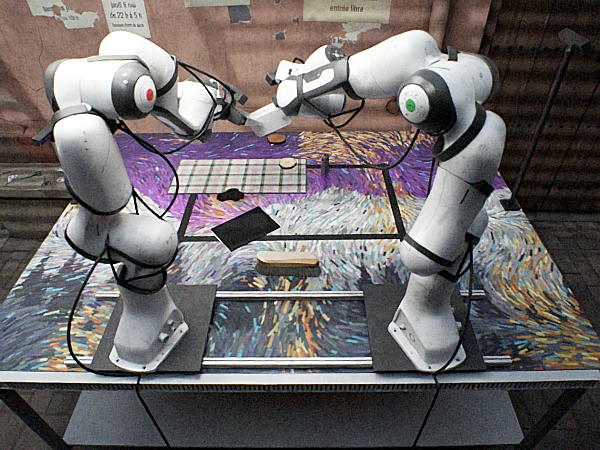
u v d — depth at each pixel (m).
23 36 2.113
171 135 2.032
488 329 1.182
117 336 1.059
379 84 0.848
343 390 1.091
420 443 1.530
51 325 1.199
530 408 1.853
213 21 2.047
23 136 2.500
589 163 2.616
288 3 1.983
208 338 1.166
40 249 1.438
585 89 2.298
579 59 2.189
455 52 0.776
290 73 1.136
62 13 2.035
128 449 1.733
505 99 2.357
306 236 1.480
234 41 2.109
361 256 1.404
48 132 1.412
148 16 2.038
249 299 1.262
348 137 2.005
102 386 1.084
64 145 0.740
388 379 1.074
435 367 1.056
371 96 0.898
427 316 1.049
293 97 1.000
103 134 0.764
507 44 2.156
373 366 1.070
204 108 1.133
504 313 1.223
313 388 1.084
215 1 1.984
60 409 1.861
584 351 1.123
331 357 1.120
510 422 1.582
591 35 2.105
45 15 2.043
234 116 1.290
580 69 2.224
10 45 2.145
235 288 1.303
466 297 1.259
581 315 1.214
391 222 1.534
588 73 2.238
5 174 2.523
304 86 0.967
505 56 2.197
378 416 1.608
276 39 2.097
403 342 1.112
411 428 1.571
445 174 0.804
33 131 2.487
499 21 2.083
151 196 1.663
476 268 1.359
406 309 1.090
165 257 0.918
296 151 1.911
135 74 0.747
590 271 2.474
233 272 1.353
